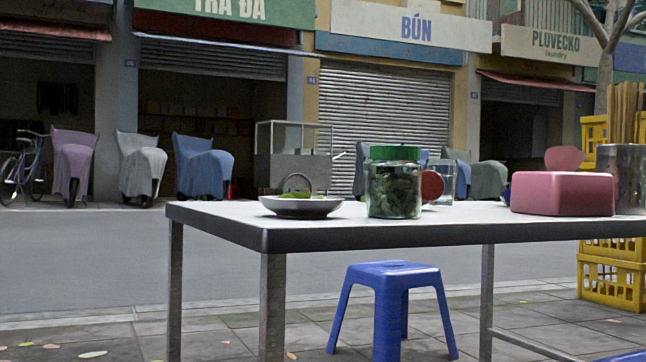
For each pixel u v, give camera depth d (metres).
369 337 1.825
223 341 1.732
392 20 10.096
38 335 1.761
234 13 8.984
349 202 1.267
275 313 0.648
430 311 2.198
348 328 1.927
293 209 0.752
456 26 10.631
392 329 1.492
